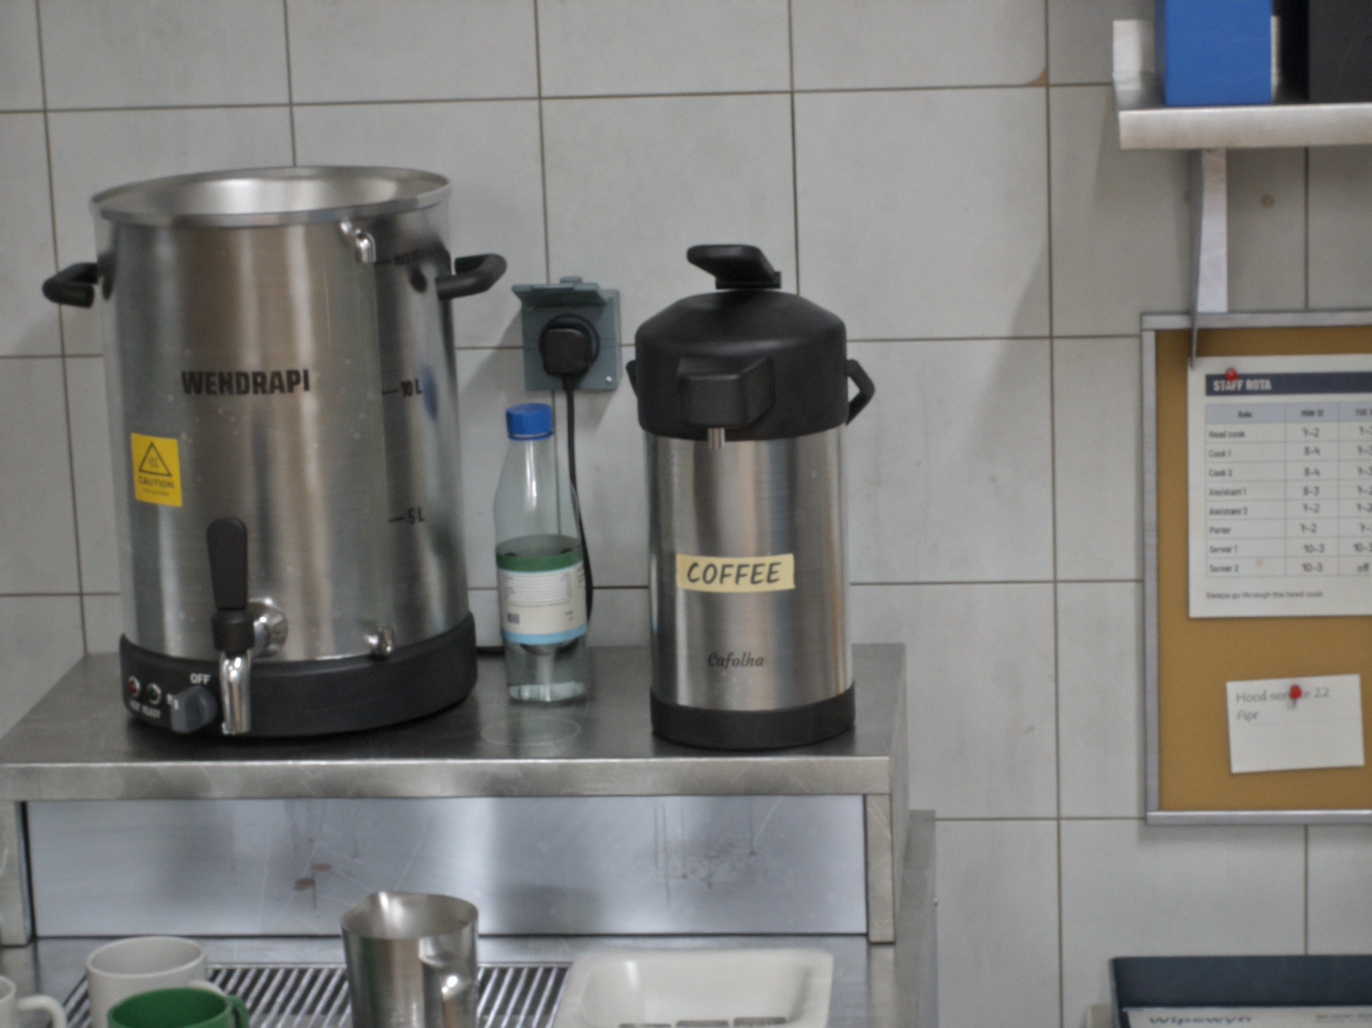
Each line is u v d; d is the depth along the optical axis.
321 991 2.652
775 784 2.602
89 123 2.898
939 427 2.890
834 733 2.631
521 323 2.902
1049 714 2.934
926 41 2.824
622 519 2.930
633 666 2.854
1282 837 2.940
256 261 2.581
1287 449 2.851
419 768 2.623
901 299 2.870
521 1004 2.640
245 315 2.590
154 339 2.619
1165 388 2.851
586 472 2.924
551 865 2.673
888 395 2.889
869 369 2.885
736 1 2.830
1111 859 2.957
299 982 2.643
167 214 2.585
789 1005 2.430
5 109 2.901
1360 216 2.824
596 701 2.757
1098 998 2.984
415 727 2.704
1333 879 2.944
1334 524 2.861
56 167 2.908
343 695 2.655
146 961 2.454
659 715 2.645
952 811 2.960
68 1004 2.580
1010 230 2.851
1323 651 2.886
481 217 2.886
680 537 2.592
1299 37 2.617
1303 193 2.824
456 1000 2.321
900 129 2.841
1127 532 2.896
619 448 2.917
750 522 2.571
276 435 2.609
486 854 2.675
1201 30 2.550
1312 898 2.949
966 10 2.816
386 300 2.624
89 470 2.961
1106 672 2.922
